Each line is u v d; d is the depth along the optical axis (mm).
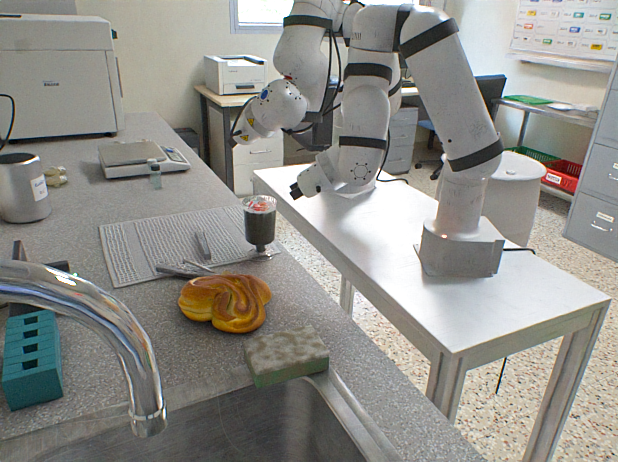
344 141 801
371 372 693
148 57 3501
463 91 686
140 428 327
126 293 848
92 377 662
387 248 986
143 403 319
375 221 1105
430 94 700
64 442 563
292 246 2950
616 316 2413
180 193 1282
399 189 1302
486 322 769
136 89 3552
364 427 600
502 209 2099
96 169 1426
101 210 1163
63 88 1606
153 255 969
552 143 3877
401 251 977
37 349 650
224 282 804
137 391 314
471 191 843
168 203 1218
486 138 710
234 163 3442
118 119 1727
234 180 3497
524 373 2008
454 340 724
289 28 920
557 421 969
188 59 3635
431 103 707
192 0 3482
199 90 3597
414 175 4264
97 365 683
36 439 565
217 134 3660
